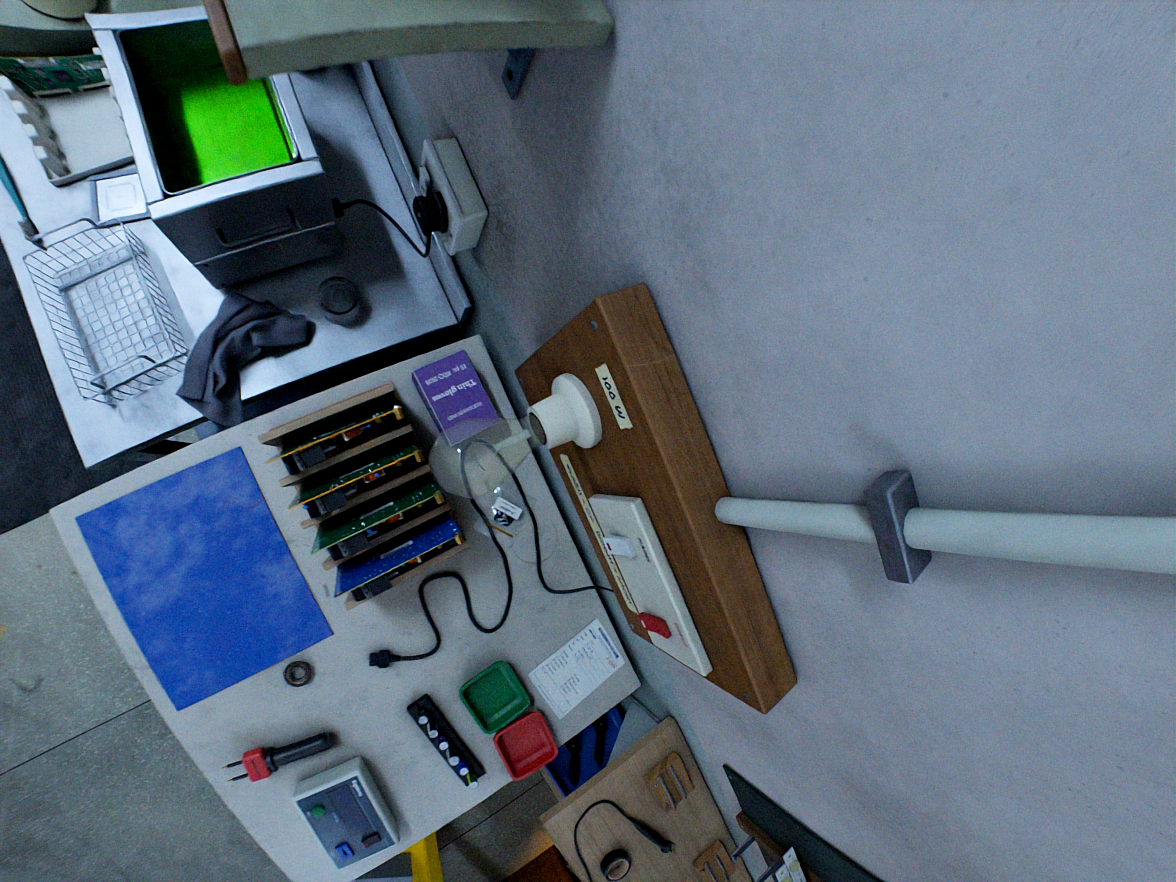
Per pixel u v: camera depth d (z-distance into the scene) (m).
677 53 0.195
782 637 0.328
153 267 0.502
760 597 0.318
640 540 0.344
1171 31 0.074
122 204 0.479
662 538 0.338
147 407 0.496
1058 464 0.135
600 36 0.216
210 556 0.474
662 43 0.199
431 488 0.506
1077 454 0.128
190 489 0.470
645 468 0.314
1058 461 0.135
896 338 0.173
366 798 0.494
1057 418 0.131
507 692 0.620
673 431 0.292
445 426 0.561
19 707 0.815
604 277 0.335
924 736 0.240
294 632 0.509
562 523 0.676
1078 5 0.082
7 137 0.417
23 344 0.871
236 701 0.473
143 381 0.471
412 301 0.654
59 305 0.446
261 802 0.470
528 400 0.470
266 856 1.036
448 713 0.584
